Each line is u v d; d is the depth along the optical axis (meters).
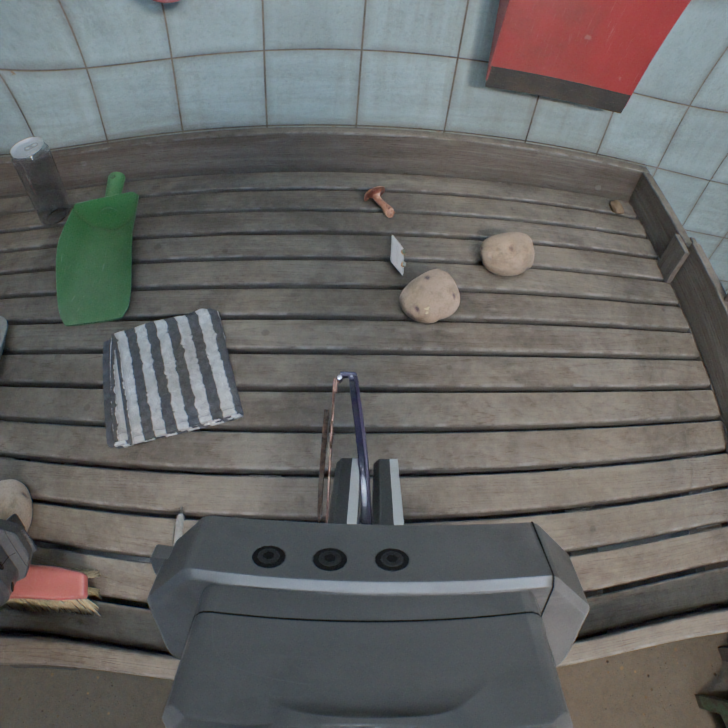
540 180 0.872
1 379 0.594
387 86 0.736
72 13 0.576
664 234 0.785
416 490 0.565
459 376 0.647
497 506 0.559
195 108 0.743
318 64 0.695
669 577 0.641
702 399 0.656
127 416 0.568
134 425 0.562
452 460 0.586
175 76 0.683
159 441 0.572
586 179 0.862
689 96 0.705
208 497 0.542
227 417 0.584
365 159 0.836
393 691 0.086
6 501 0.456
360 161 0.840
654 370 0.676
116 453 0.558
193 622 0.104
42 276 0.695
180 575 0.114
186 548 0.124
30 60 0.622
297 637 0.099
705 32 0.621
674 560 0.525
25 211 0.786
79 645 0.369
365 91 0.744
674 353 0.697
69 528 0.501
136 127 0.756
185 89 0.707
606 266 0.781
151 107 0.726
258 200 0.800
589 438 0.611
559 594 0.114
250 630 0.100
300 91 0.737
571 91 0.662
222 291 0.694
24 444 0.548
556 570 0.117
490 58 0.627
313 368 0.639
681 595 0.500
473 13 0.616
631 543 0.672
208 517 0.133
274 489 0.554
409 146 0.814
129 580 0.480
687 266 0.725
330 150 0.817
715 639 1.184
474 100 0.757
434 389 0.645
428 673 0.091
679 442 0.615
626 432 0.619
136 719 1.006
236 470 0.569
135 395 0.583
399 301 0.681
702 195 0.894
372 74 0.715
